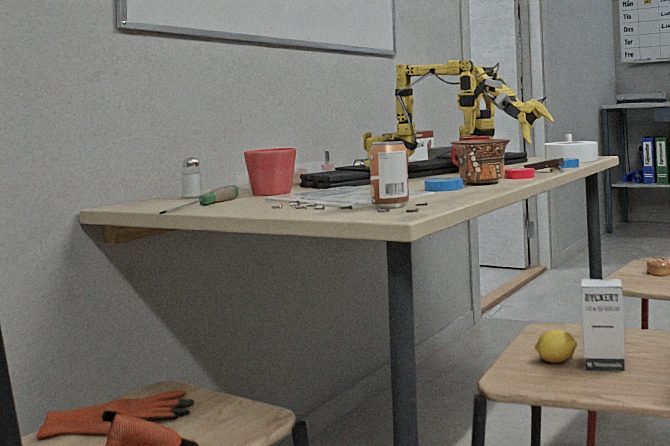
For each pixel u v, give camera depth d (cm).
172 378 145.6
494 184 142.8
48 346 122.4
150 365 141.0
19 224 118.9
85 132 130.7
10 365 116.5
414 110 241.7
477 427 103.0
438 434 181.9
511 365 113.9
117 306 134.9
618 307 109.9
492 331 264.1
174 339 146.5
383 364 216.8
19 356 117.9
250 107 170.0
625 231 458.8
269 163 137.3
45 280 122.5
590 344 110.4
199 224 114.6
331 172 155.8
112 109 136.0
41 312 121.6
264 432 93.3
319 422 186.0
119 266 135.7
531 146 365.8
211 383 154.9
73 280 127.1
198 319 152.5
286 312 178.1
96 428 94.5
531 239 365.3
